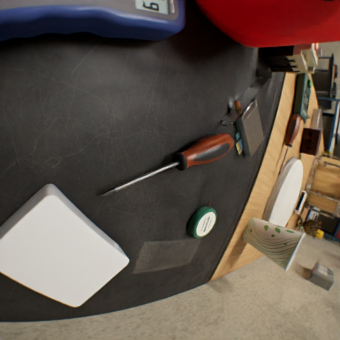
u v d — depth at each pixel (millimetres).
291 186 415
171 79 148
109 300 171
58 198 97
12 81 79
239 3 103
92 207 135
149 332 183
